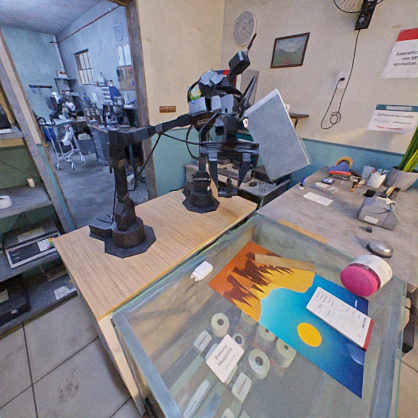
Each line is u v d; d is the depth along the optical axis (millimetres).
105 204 2903
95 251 738
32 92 5851
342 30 1388
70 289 1538
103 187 3414
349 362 452
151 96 1763
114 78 4025
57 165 4052
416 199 1217
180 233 848
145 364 465
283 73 1750
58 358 1223
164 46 1674
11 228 1414
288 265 707
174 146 2163
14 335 1329
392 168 1332
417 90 1236
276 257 740
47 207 1524
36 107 6039
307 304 576
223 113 453
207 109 478
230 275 661
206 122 463
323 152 1732
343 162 1506
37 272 1660
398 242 842
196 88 2068
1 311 1283
